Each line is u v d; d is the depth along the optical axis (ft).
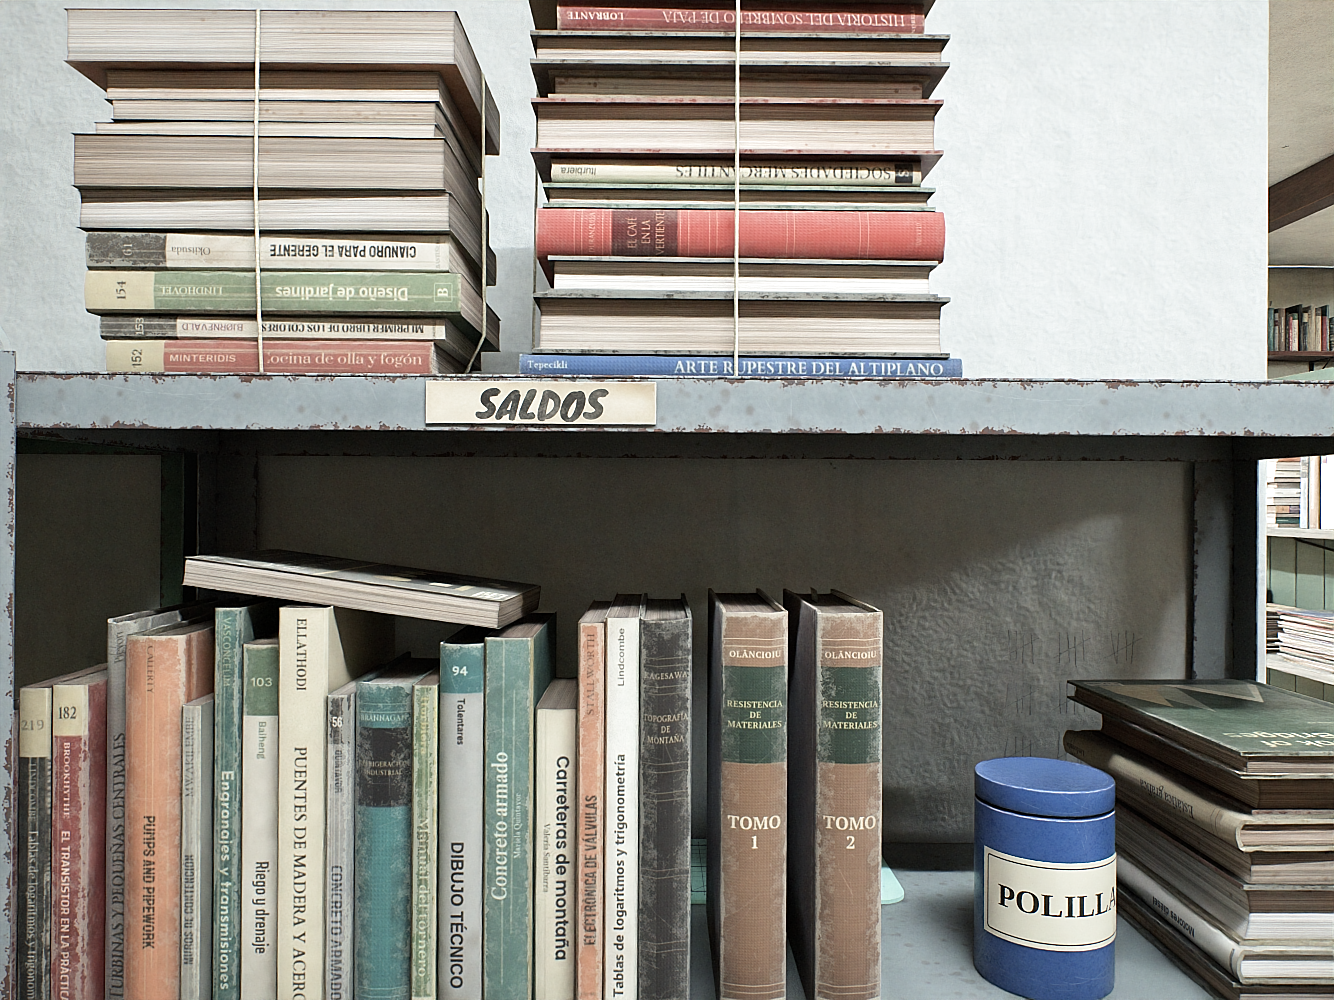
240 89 1.880
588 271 1.884
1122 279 2.887
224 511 2.833
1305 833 1.879
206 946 1.852
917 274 1.907
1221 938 1.949
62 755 1.814
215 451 2.798
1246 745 1.896
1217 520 2.860
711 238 1.879
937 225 1.886
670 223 1.879
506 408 1.773
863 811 1.825
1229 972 1.922
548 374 1.852
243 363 1.873
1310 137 12.155
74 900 1.814
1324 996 1.904
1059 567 2.883
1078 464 2.884
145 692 1.818
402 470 2.866
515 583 2.188
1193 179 2.890
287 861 1.826
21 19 2.859
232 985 1.866
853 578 2.877
